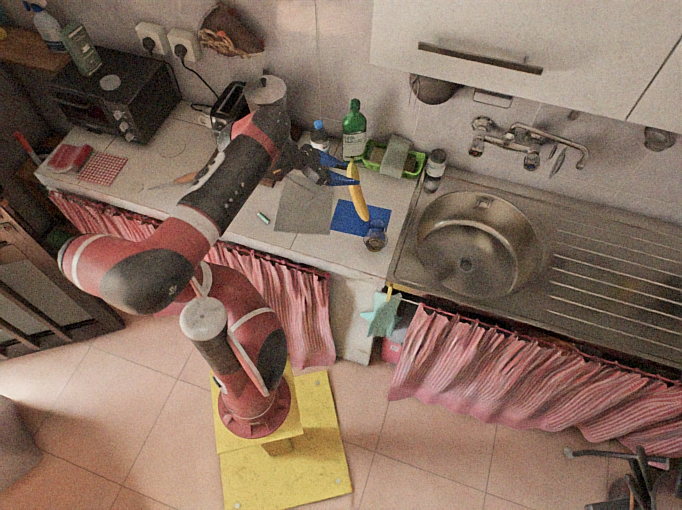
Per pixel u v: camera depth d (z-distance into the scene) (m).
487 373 1.663
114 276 0.700
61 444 1.933
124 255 0.717
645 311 1.318
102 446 1.929
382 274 1.382
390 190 1.545
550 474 1.864
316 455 1.898
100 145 1.660
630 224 1.468
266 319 1.067
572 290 1.354
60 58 1.652
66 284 1.771
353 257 1.412
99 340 2.172
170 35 1.483
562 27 0.754
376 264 1.399
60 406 2.015
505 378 1.570
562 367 1.382
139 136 1.593
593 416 1.750
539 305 1.330
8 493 1.836
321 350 2.029
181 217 0.754
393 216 1.490
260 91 1.400
